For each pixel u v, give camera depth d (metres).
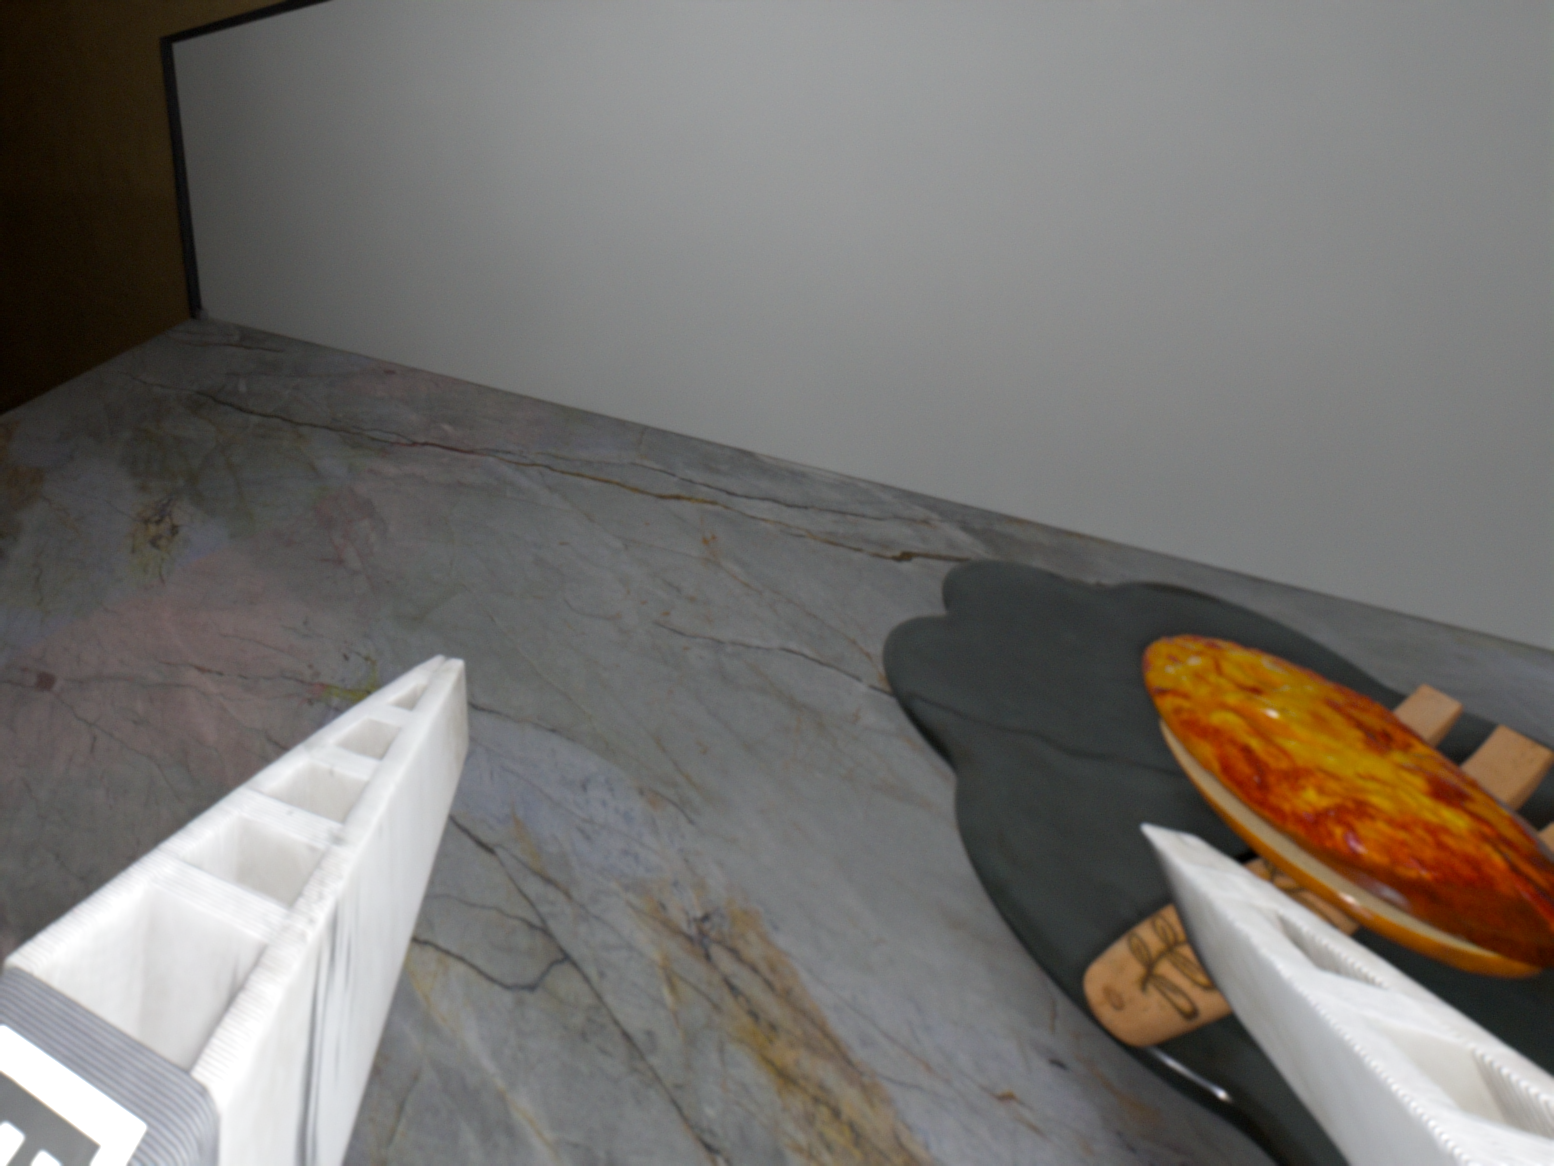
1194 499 0.412
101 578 0.549
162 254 1.458
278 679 0.430
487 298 0.767
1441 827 0.235
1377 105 0.368
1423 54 0.358
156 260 1.477
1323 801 0.248
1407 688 0.328
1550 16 0.334
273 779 0.066
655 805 0.328
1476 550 0.348
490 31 0.764
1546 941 0.214
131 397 0.886
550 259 0.712
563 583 0.471
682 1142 0.228
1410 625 0.357
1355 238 0.373
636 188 0.649
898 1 0.511
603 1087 0.242
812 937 0.273
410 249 0.846
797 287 0.557
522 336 0.736
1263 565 0.395
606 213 0.670
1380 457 0.368
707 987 0.263
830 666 0.383
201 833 0.059
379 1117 0.243
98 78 1.680
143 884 0.054
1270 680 0.290
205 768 0.380
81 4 1.750
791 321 0.560
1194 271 0.412
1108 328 0.437
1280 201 0.390
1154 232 0.423
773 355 0.569
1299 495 0.386
